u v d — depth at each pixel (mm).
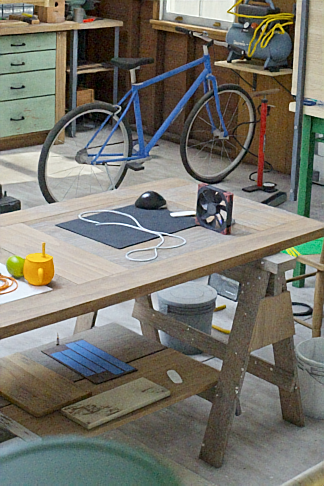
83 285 2764
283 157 6802
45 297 2664
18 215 3344
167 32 7604
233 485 3050
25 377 3151
